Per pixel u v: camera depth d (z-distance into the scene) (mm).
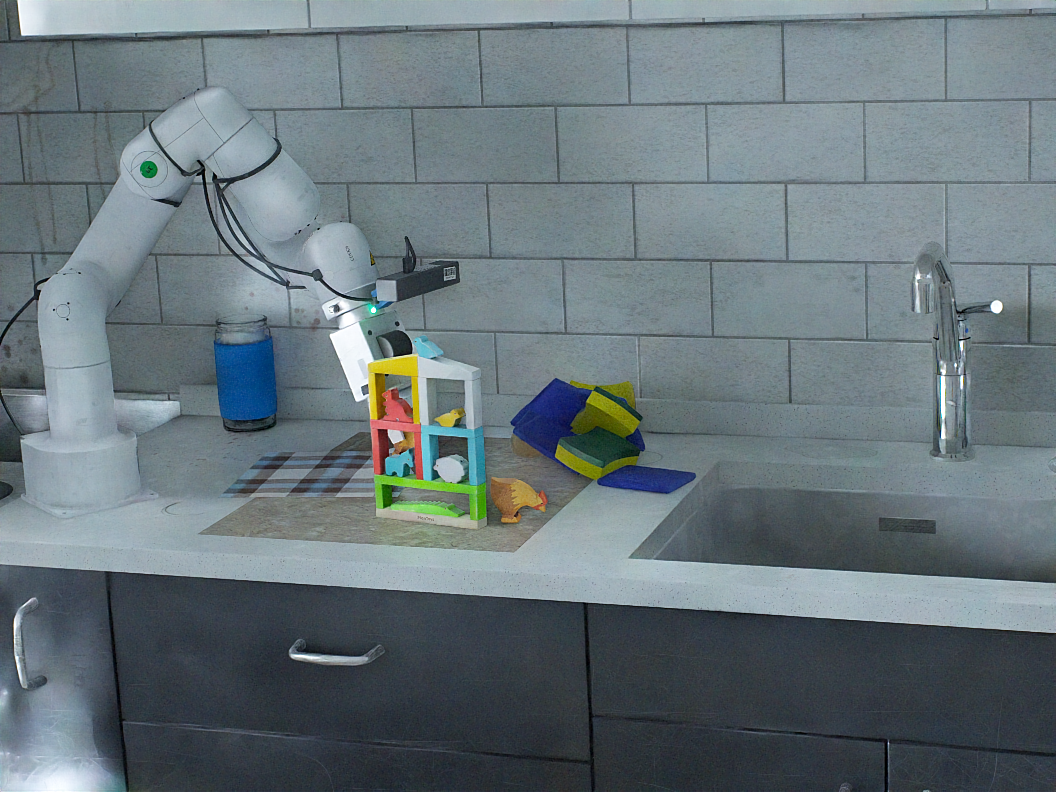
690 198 2734
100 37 2952
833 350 2720
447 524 2447
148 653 2478
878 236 2667
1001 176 2601
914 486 2598
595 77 2737
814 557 2658
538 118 2774
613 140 2749
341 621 2385
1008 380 2657
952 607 2132
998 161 2598
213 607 2435
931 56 2595
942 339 2572
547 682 2320
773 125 2677
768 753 2256
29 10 2615
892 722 2203
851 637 2195
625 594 2244
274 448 2836
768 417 2763
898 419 2708
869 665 2196
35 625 2521
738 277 2738
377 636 2375
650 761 2302
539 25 2745
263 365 2907
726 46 2673
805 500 2646
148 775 2519
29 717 2555
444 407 2908
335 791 2440
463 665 2349
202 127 2491
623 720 2302
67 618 2504
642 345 2802
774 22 2646
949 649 2164
